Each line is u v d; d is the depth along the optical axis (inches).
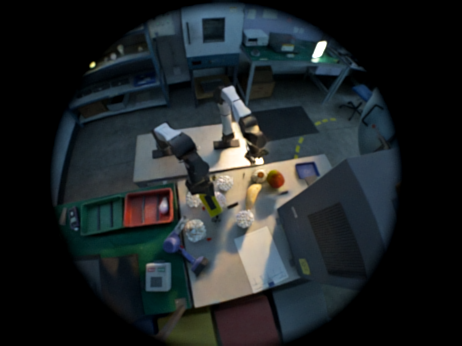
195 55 64.16
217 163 42.02
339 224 18.15
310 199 23.57
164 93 81.52
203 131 46.46
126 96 85.46
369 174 15.09
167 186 38.58
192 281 30.15
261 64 67.16
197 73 93.18
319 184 20.94
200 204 37.01
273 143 82.87
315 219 22.97
